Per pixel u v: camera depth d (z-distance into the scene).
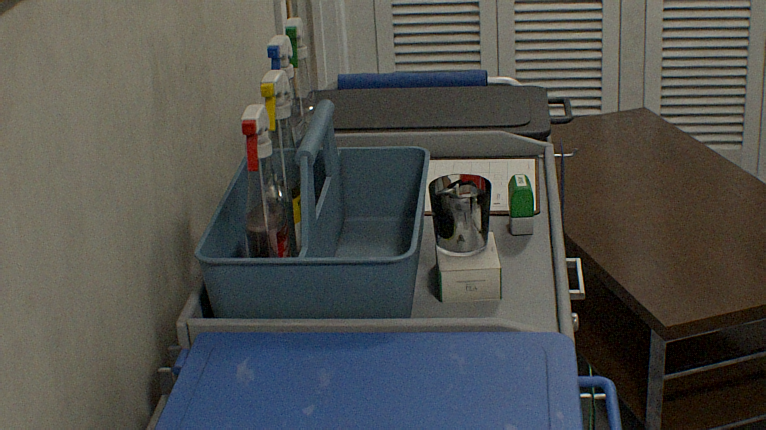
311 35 3.552
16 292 1.190
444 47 3.923
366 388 1.294
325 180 1.658
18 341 1.192
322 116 1.582
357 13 3.890
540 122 2.049
